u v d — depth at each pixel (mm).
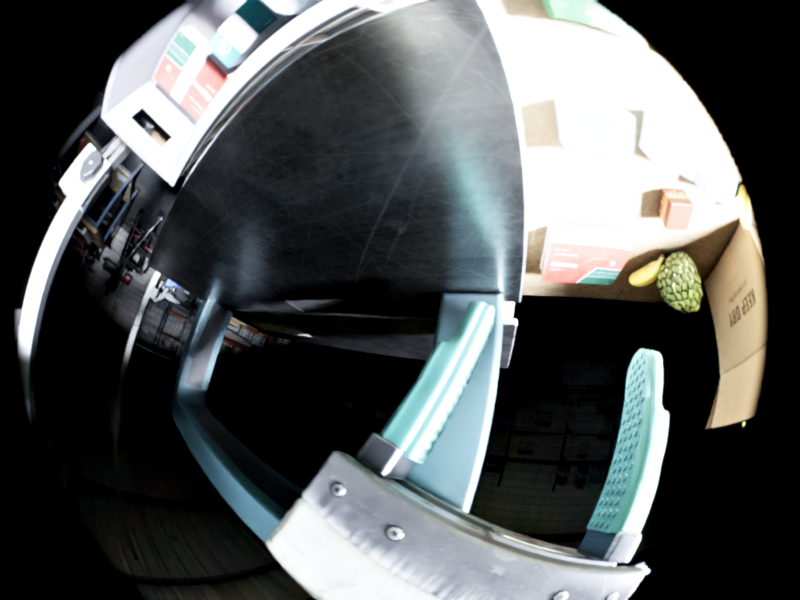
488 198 74
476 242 98
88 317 1466
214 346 359
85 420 1062
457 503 89
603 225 235
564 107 108
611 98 76
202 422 240
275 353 4015
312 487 55
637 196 158
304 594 1097
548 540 1363
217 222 120
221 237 138
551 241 275
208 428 232
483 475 2246
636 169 128
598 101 90
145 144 122
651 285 272
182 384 293
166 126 139
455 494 92
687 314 1039
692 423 869
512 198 70
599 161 156
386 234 109
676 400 1224
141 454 1892
